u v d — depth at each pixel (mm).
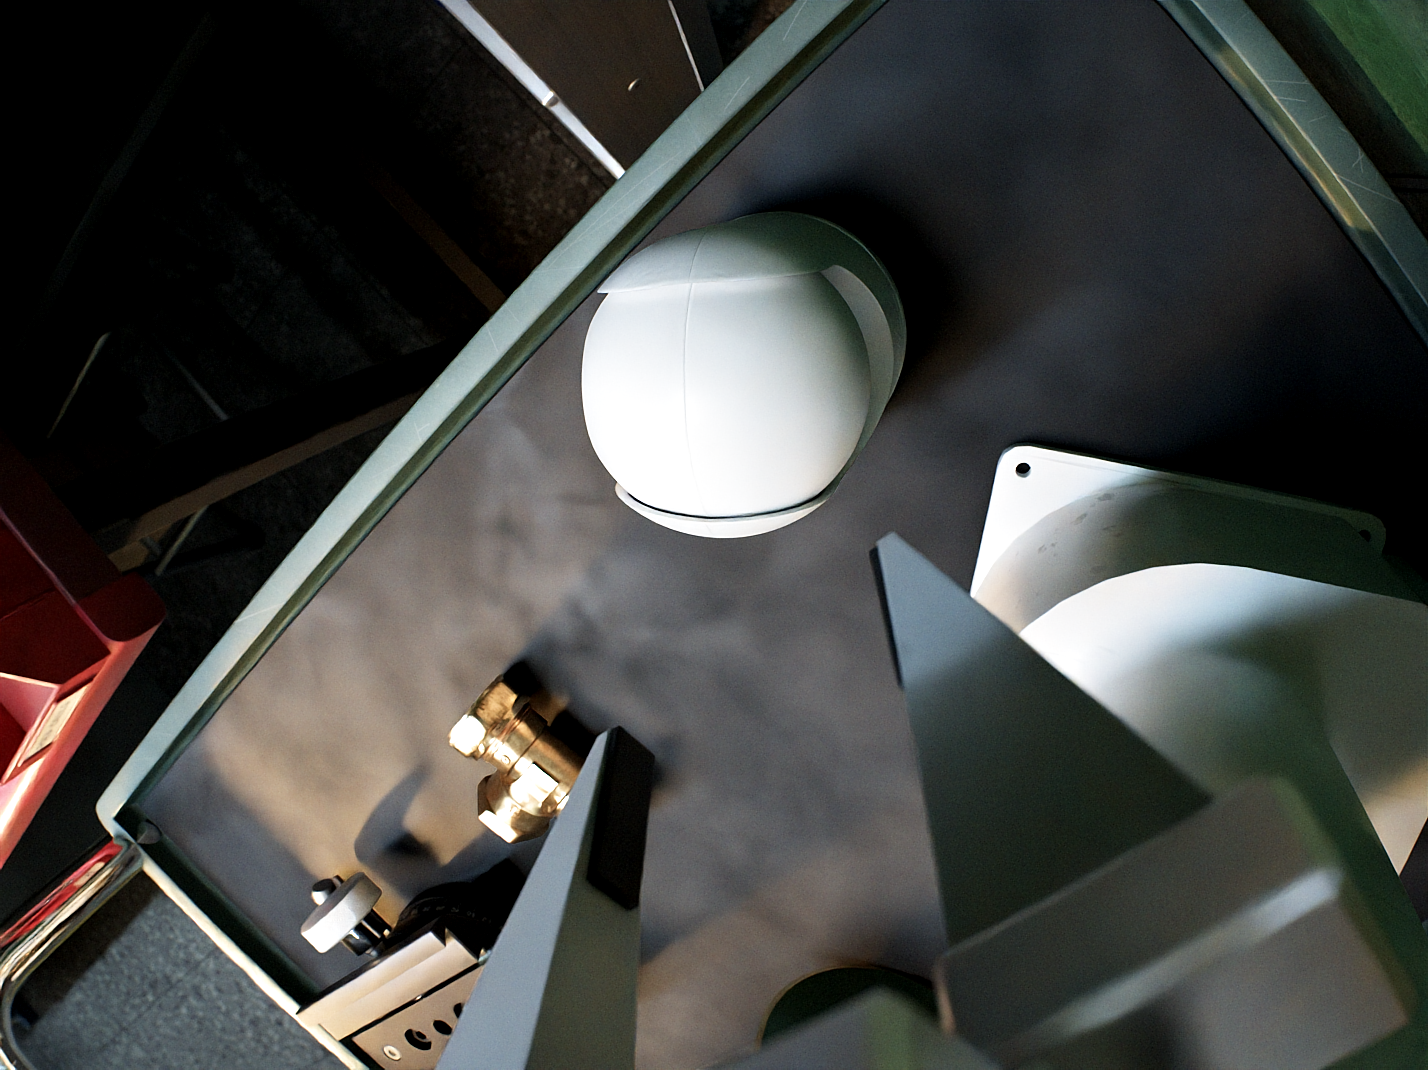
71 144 1097
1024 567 294
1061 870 74
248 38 976
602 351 226
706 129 291
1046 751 85
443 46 1081
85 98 1049
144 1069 2030
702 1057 446
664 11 394
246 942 489
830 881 392
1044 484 313
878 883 387
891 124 292
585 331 338
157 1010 1909
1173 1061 62
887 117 292
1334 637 238
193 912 482
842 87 292
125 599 446
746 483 225
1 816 504
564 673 388
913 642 115
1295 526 276
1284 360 286
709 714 378
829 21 273
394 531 385
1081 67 273
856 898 392
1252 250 278
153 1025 1938
